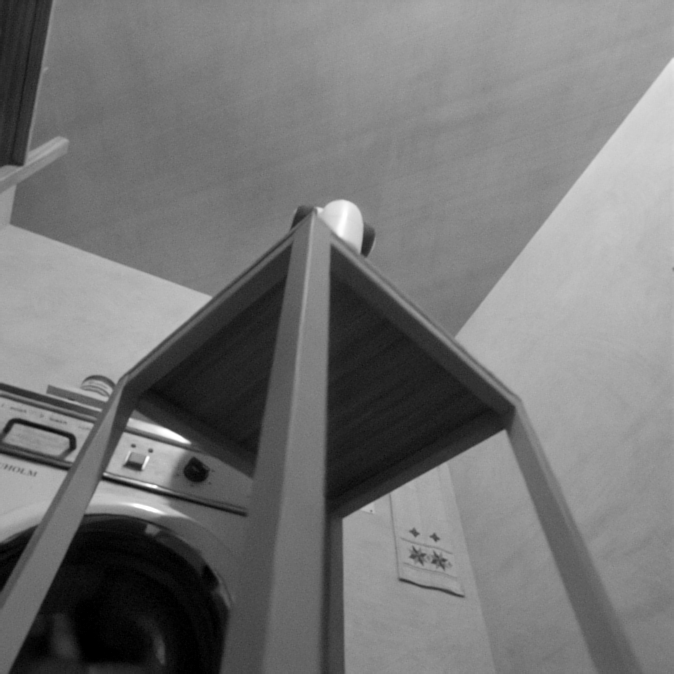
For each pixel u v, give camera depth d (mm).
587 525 1540
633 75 2052
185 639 1009
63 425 935
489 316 2519
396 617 1644
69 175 2262
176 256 2483
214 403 828
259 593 254
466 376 763
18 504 801
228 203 2337
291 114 2127
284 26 1951
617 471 1519
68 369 1873
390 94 2086
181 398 822
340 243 667
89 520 786
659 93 2011
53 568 549
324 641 760
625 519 1435
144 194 2312
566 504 668
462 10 1926
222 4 1911
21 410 923
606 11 1930
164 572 855
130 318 2228
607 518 1488
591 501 1561
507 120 2145
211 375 796
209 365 785
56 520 581
